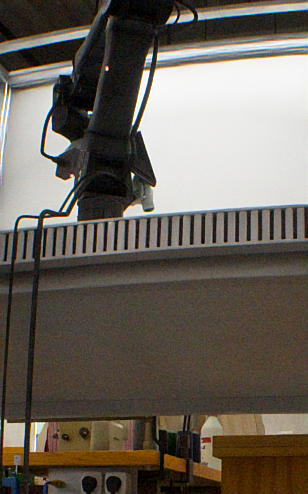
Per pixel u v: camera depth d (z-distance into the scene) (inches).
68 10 345.29
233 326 50.13
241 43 79.59
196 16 41.58
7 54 150.97
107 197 41.79
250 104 79.98
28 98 86.20
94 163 41.54
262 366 61.89
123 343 55.01
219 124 80.53
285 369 62.82
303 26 332.83
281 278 35.89
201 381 68.38
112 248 35.70
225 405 75.85
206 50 80.03
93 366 62.72
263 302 44.75
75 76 47.18
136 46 39.79
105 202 41.17
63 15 346.14
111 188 42.41
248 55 80.58
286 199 78.17
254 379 67.11
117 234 35.82
